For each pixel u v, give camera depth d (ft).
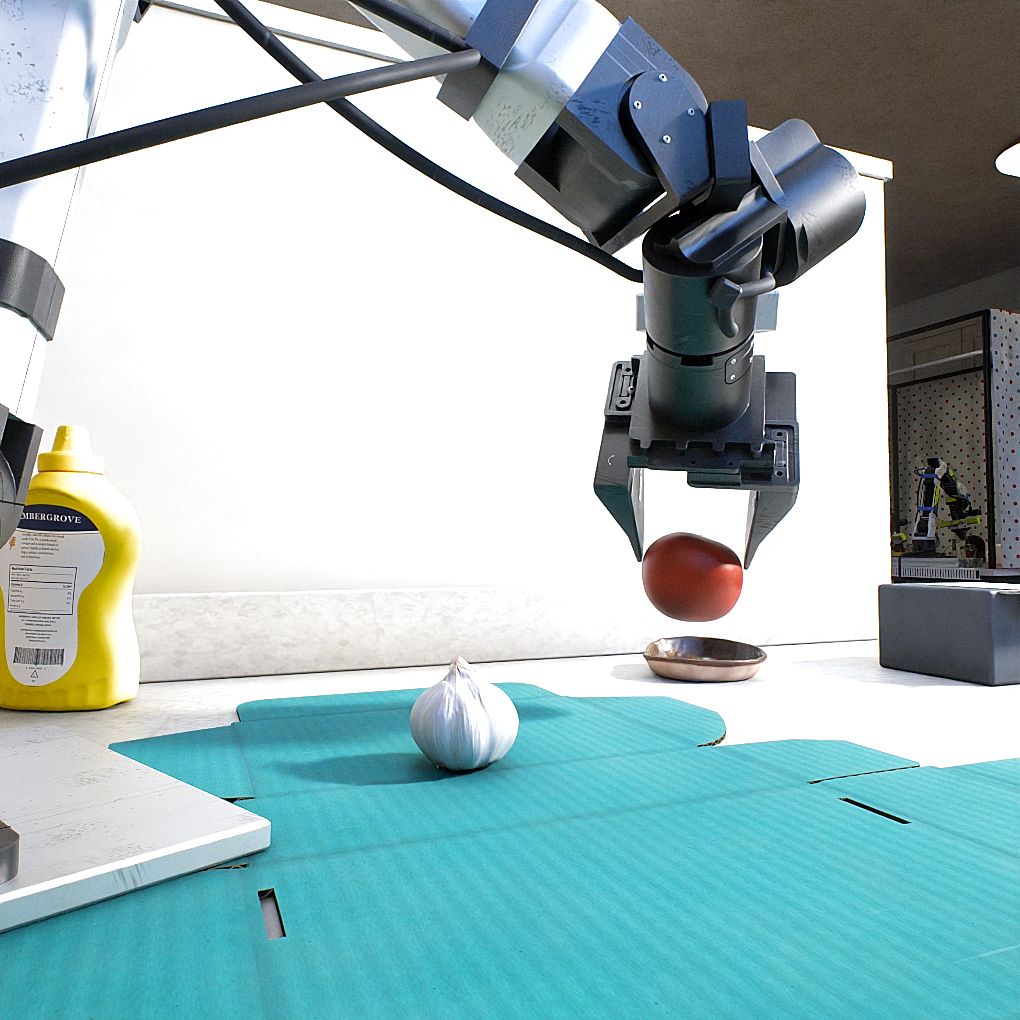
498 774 1.207
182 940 0.702
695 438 1.450
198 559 2.193
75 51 0.947
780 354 3.020
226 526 2.225
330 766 1.249
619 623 2.592
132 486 2.138
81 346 2.106
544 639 2.486
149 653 2.053
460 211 2.540
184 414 2.196
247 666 2.143
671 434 1.466
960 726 1.582
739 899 0.784
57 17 0.935
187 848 0.835
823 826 0.988
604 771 1.223
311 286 2.346
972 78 9.683
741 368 1.368
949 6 8.398
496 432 2.554
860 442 3.156
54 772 1.095
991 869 0.860
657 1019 0.586
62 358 2.088
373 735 1.452
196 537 2.194
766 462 1.414
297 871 0.848
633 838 0.945
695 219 1.275
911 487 15.571
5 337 0.896
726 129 1.168
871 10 8.454
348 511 2.359
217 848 0.859
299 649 2.198
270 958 0.672
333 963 0.663
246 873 0.846
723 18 8.573
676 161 1.157
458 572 2.483
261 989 0.627
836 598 2.953
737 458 1.427
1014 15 8.546
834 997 0.615
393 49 2.453
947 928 0.727
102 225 2.139
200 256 2.231
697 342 1.297
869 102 10.193
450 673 1.248
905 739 1.473
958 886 0.817
